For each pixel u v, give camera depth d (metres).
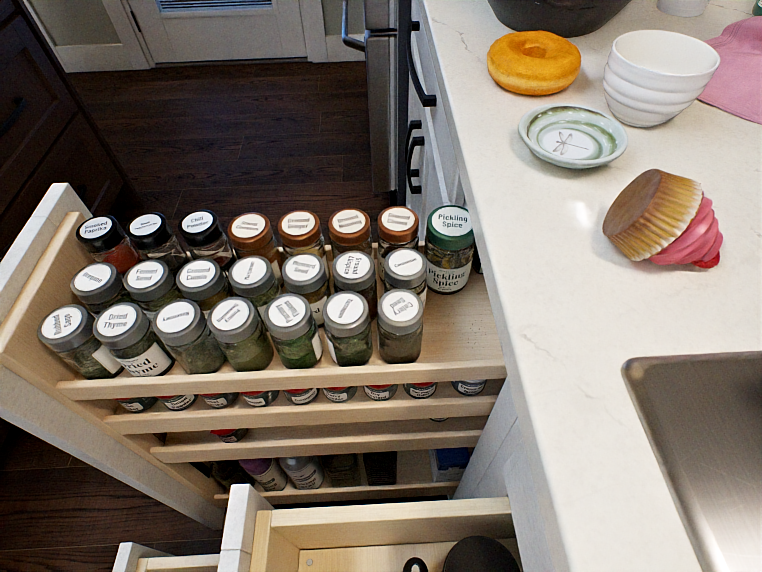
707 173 0.395
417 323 0.421
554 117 0.431
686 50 0.430
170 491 0.708
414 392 0.535
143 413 0.526
